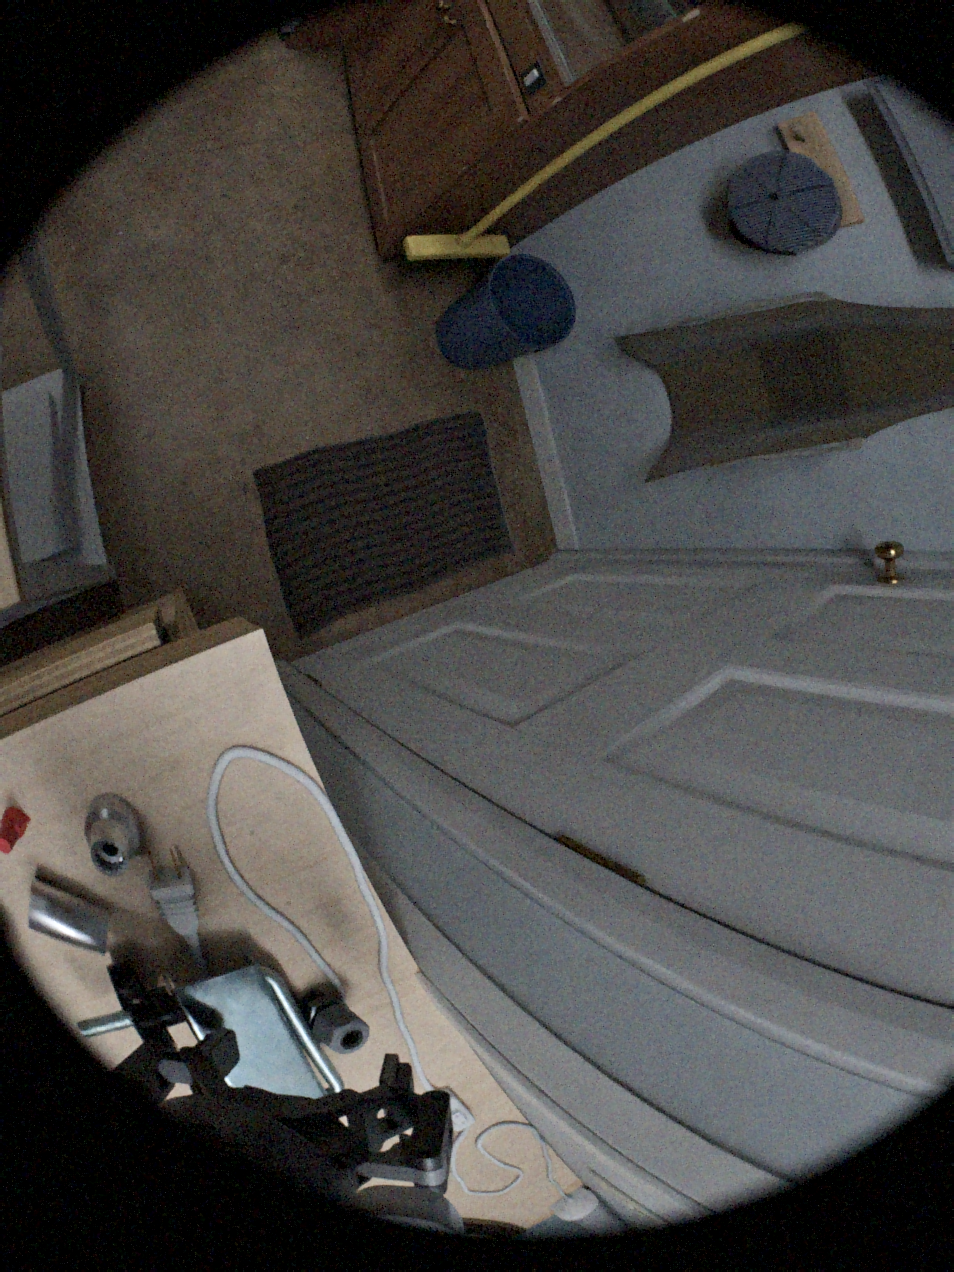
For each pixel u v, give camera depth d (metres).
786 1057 0.198
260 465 1.178
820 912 0.293
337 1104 0.139
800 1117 0.157
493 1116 0.363
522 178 0.967
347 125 1.149
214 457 1.109
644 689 0.697
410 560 1.419
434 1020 0.326
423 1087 0.320
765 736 0.526
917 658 0.560
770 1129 0.157
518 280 1.322
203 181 0.949
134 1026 0.158
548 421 1.547
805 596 0.862
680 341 0.986
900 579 0.801
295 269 1.159
